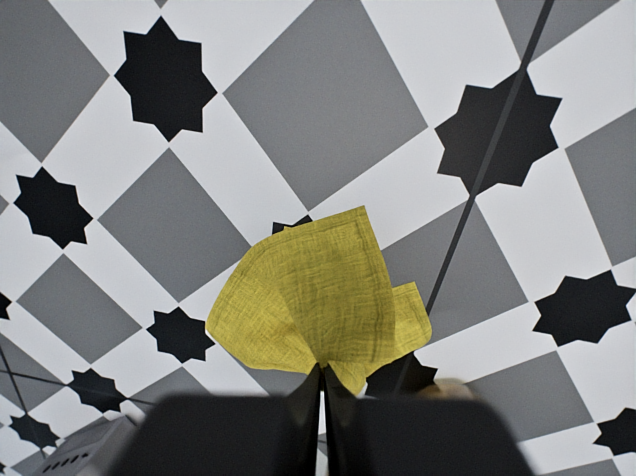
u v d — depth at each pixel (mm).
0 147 188
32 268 227
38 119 177
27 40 160
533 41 133
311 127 160
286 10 140
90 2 148
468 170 159
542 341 197
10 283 236
